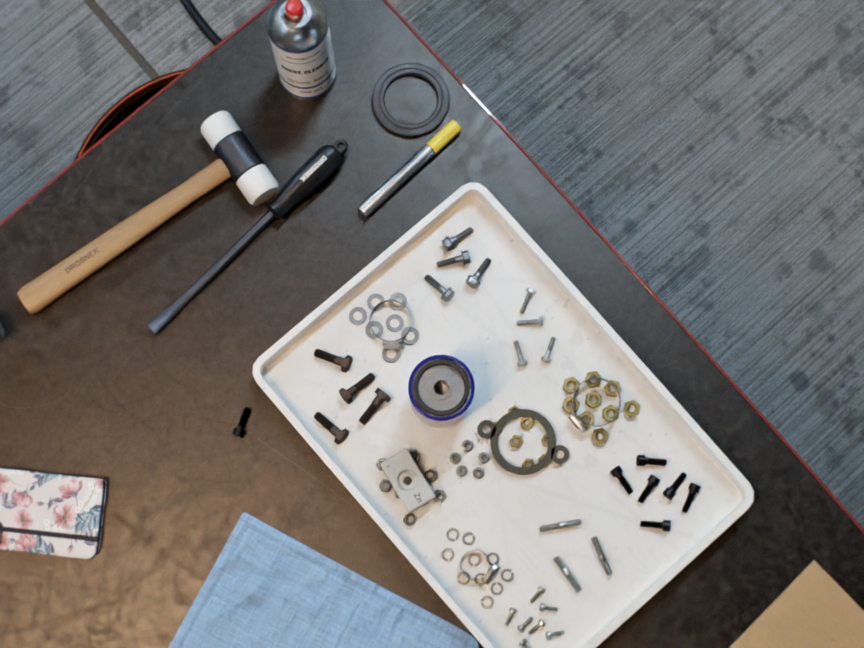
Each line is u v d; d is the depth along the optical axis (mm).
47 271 1556
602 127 2446
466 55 2466
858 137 2449
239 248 1568
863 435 2357
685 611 1518
